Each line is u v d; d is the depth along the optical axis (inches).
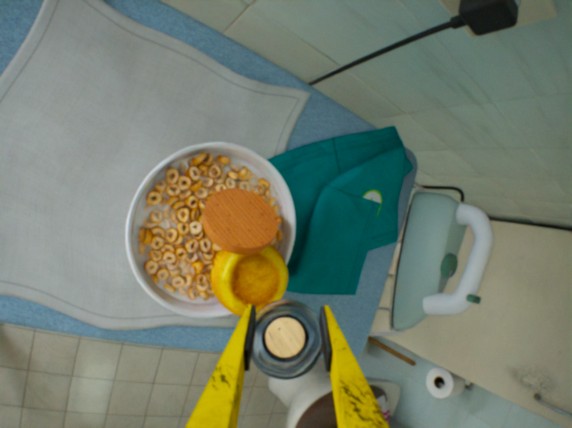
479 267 18.42
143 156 12.39
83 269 11.74
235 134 14.26
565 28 9.44
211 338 14.95
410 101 19.15
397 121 22.59
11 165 9.93
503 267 37.38
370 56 13.78
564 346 29.34
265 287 11.93
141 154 12.34
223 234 10.41
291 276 16.04
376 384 50.31
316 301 17.97
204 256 12.13
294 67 19.52
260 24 15.95
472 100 16.58
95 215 11.76
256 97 14.52
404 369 58.25
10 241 10.25
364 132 18.15
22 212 10.36
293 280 16.19
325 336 5.15
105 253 12.11
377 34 14.03
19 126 9.96
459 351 38.86
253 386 56.77
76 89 10.80
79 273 11.67
